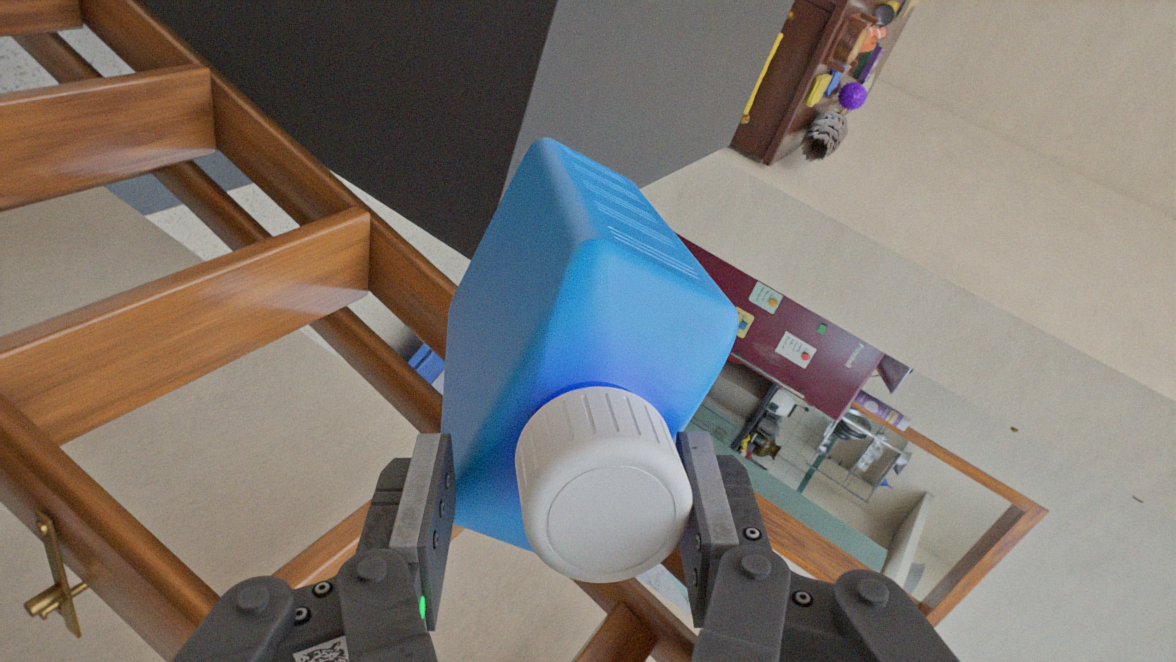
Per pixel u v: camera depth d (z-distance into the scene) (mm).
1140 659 3328
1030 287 1875
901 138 2495
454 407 219
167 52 877
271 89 993
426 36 847
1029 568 3426
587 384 173
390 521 157
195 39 1031
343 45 909
